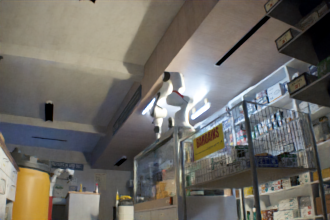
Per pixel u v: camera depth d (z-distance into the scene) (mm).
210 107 4814
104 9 3356
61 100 5833
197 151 1479
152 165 7340
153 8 3371
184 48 3180
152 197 5850
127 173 10257
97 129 7299
